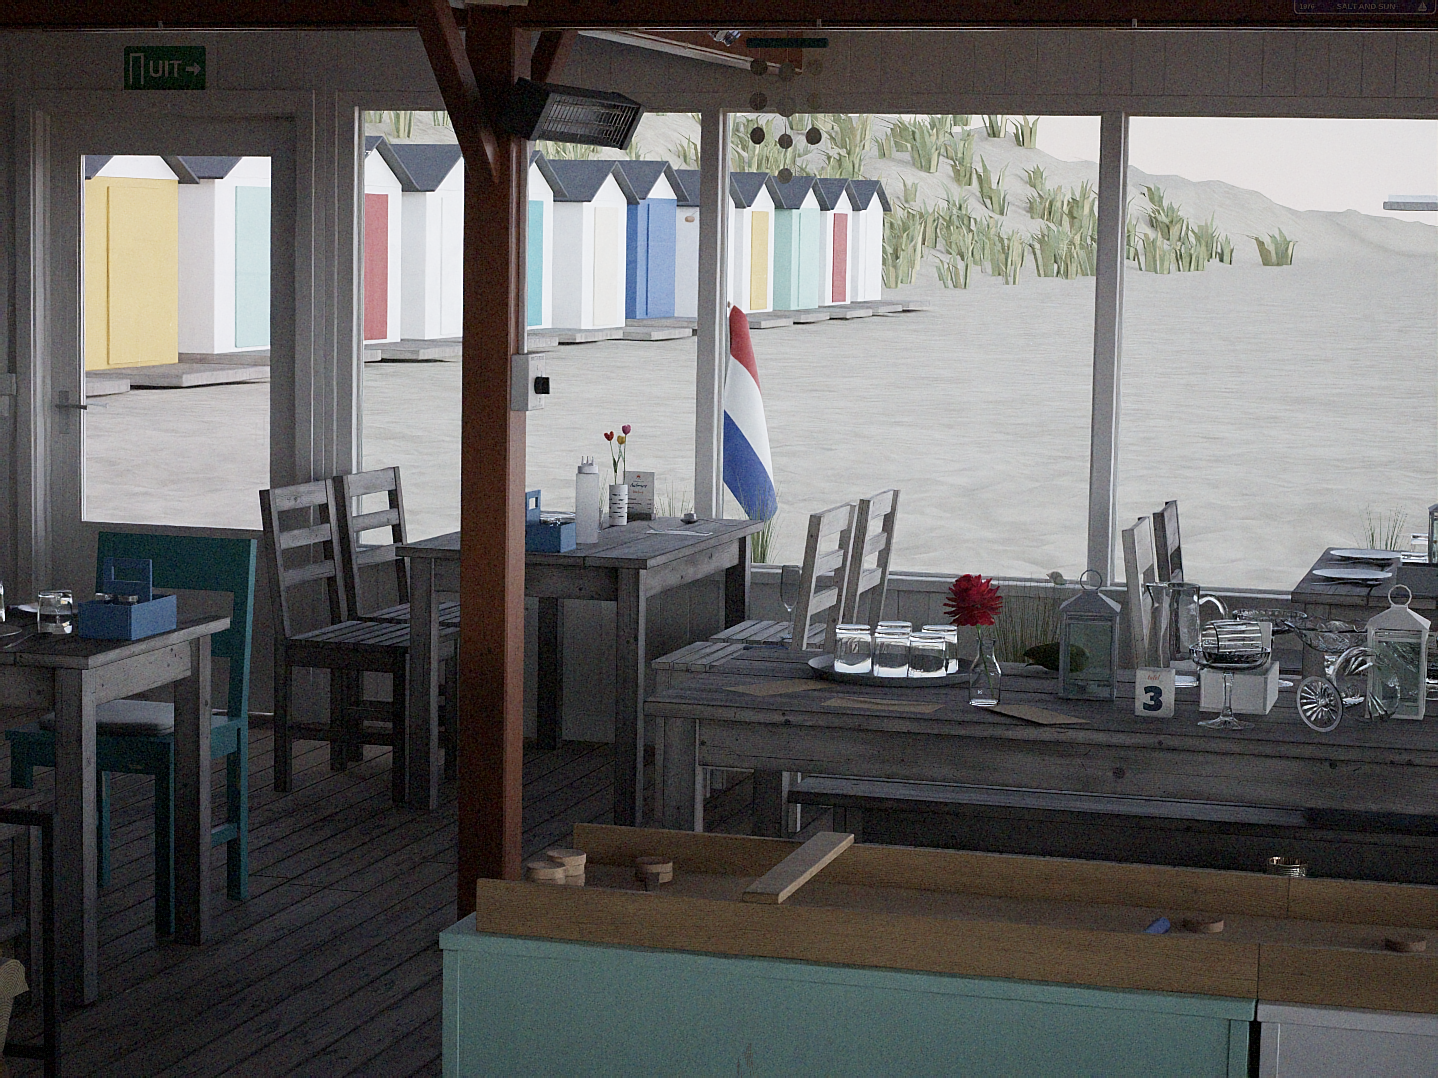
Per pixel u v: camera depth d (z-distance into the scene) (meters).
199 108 9.798
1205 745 5.417
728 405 11.169
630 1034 3.749
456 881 7.547
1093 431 9.137
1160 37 8.916
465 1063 3.817
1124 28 6.393
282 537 8.667
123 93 9.855
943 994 3.630
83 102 9.899
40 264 10.049
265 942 6.869
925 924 3.648
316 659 8.616
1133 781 5.515
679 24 6.572
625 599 8.218
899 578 9.280
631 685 8.238
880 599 9.053
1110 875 3.969
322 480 8.948
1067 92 9.013
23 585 10.136
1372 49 8.747
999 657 8.968
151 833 8.069
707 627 9.495
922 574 9.331
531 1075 3.793
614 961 3.743
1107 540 9.124
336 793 8.693
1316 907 3.897
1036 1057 3.605
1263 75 8.843
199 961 6.679
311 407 9.775
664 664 8.292
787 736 5.693
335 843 7.980
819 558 8.257
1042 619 9.189
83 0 6.969
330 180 9.706
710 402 9.434
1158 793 5.504
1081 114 9.053
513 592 6.860
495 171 6.700
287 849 7.890
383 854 7.855
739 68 9.288
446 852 7.893
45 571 10.178
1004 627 9.225
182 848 6.805
